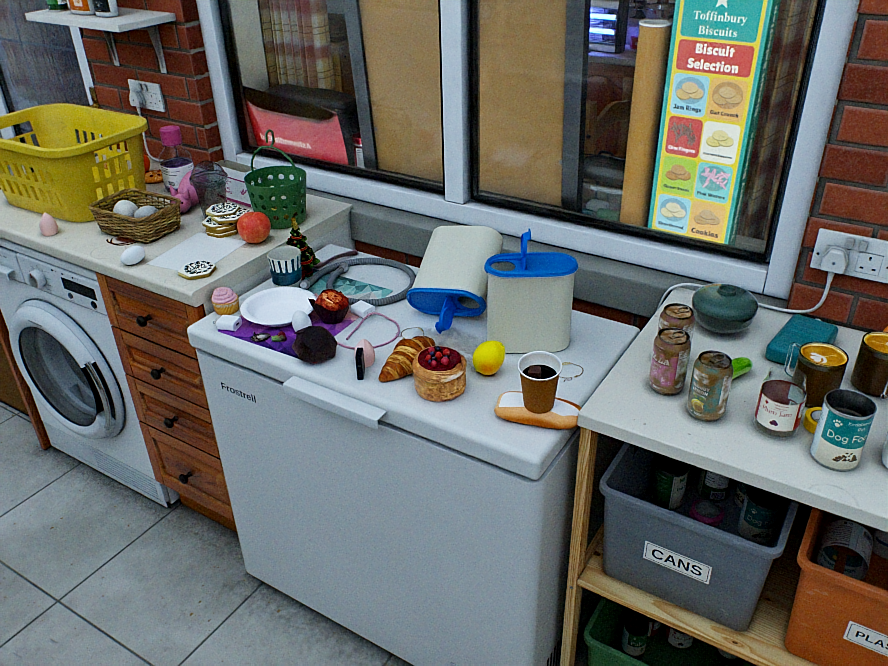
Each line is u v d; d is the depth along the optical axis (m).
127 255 1.889
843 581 1.308
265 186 2.142
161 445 2.243
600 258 1.918
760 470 1.255
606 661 1.756
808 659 1.454
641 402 1.415
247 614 2.120
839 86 1.429
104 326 2.127
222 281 1.858
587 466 1.467
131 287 1.925
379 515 1.706
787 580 1.617
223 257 1.938
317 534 1.885
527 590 1.557
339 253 2.081
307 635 2.059
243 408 1.803
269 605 2.143
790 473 1.247
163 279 1.844
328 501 1.791
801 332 1.541
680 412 1.387
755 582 1.424
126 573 2.250
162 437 2.204
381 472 1.629
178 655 2.015
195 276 1.838
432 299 1.745
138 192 2.129
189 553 2.310
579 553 1.590
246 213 1.988
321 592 2.008
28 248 2.161
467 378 1.577
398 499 1.641
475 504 1.513
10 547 2.344
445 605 1.730
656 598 1.585
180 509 2.466
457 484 1.514
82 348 2.185
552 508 1.505
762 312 1.677
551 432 1.425
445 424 1.456
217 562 2.278
